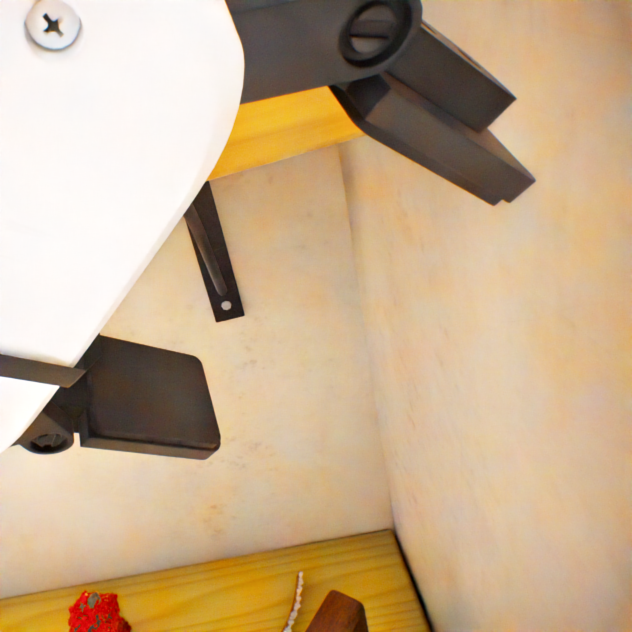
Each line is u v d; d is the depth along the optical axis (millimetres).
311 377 486
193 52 56
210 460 535
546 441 181
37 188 63
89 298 78
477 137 91
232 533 585
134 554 604
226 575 580
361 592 524
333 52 73
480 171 90
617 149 115
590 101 120
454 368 256
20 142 59
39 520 579
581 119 124
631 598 153
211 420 155
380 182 303
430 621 499
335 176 400
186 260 433
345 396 496
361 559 552
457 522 319
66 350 86
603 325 135
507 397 203
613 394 138
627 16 104
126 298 450
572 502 173
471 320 220
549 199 145
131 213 68
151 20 53
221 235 417
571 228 138
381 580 528
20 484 554
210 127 62
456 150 86
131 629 527
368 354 474
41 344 84
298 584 538
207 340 469
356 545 566
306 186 404
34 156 60
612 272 127
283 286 443
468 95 88
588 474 159
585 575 177
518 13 138
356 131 172
